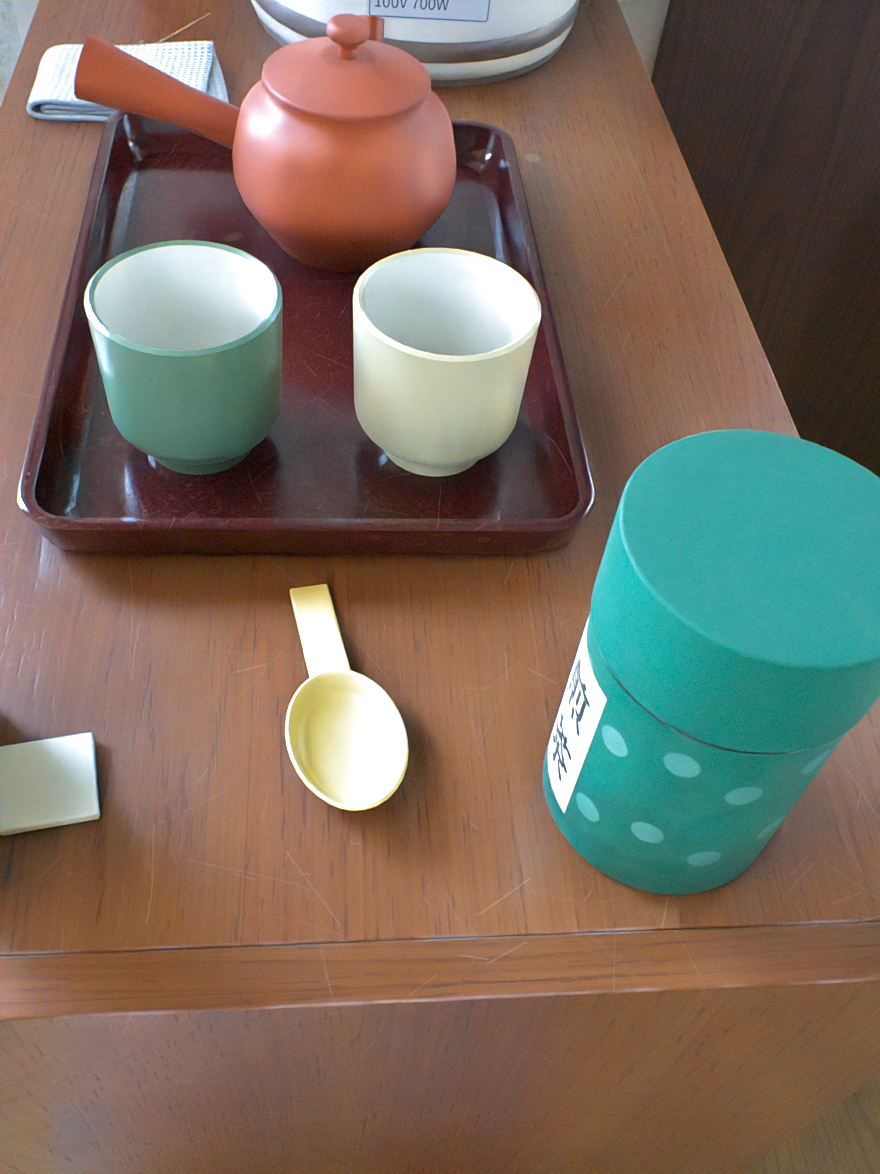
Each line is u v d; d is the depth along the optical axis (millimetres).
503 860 332
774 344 1239
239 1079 350
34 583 385
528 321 398
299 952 309
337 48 471
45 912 310
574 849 337
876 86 1008
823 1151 959
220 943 309
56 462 409
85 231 486
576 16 726
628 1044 351
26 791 330
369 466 430
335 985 304
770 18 952
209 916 314
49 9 669
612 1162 496
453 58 629
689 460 272
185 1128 393
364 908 319
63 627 374
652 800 291
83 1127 382
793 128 1034
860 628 241
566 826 333
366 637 382
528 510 422
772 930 325
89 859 322
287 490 418
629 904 327
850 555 256
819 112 1024
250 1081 353
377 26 525
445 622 389
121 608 381
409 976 307
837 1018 345
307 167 459
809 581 249
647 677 259
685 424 469
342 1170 468
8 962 301
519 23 632
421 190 477
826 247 1142
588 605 400
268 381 392
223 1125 394
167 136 567
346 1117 398
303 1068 346
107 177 522
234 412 387
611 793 301
